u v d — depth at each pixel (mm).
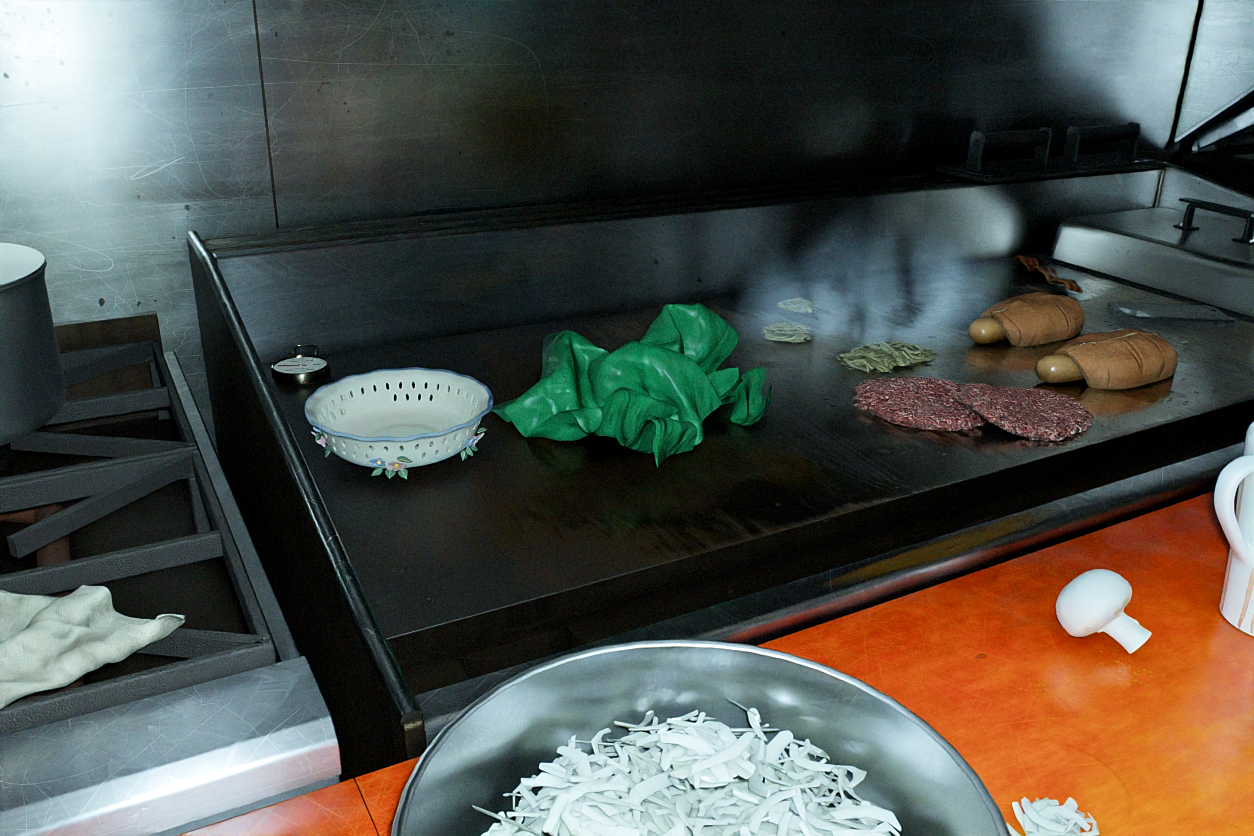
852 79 1481
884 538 826
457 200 1259
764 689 502
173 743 515
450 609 678
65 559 778
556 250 1213
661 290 1305
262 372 841
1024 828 514
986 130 1647
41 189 1039
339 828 510
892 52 1498
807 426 969
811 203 1371
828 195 1397
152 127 1069
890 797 460
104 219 1078
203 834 503
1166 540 795
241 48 1083
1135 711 605
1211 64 1790
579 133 1307
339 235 1126
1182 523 821
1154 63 1783
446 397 939
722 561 766
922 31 1511
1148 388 1082
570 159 1313
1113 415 1011
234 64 1085
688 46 1337
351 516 790
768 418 984
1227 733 588
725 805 444
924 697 614
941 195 1481
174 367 1021
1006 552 767
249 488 988
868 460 903
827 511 815
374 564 727
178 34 1050
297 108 1132
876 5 1454
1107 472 947
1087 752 572
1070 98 1715
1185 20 1783
